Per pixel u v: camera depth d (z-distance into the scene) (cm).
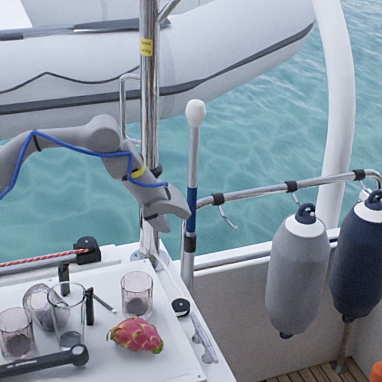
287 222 190.0
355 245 195.9
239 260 202.0
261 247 218.8
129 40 253.1
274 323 204.9
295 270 188.1
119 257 177.8
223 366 148.3
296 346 242.8
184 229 187.2
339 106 210.2
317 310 200.7
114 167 131.3
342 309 211.9
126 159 130.8
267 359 240.6
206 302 213.0
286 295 194.1
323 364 255.3
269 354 239.5
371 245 193.7
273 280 195.9
